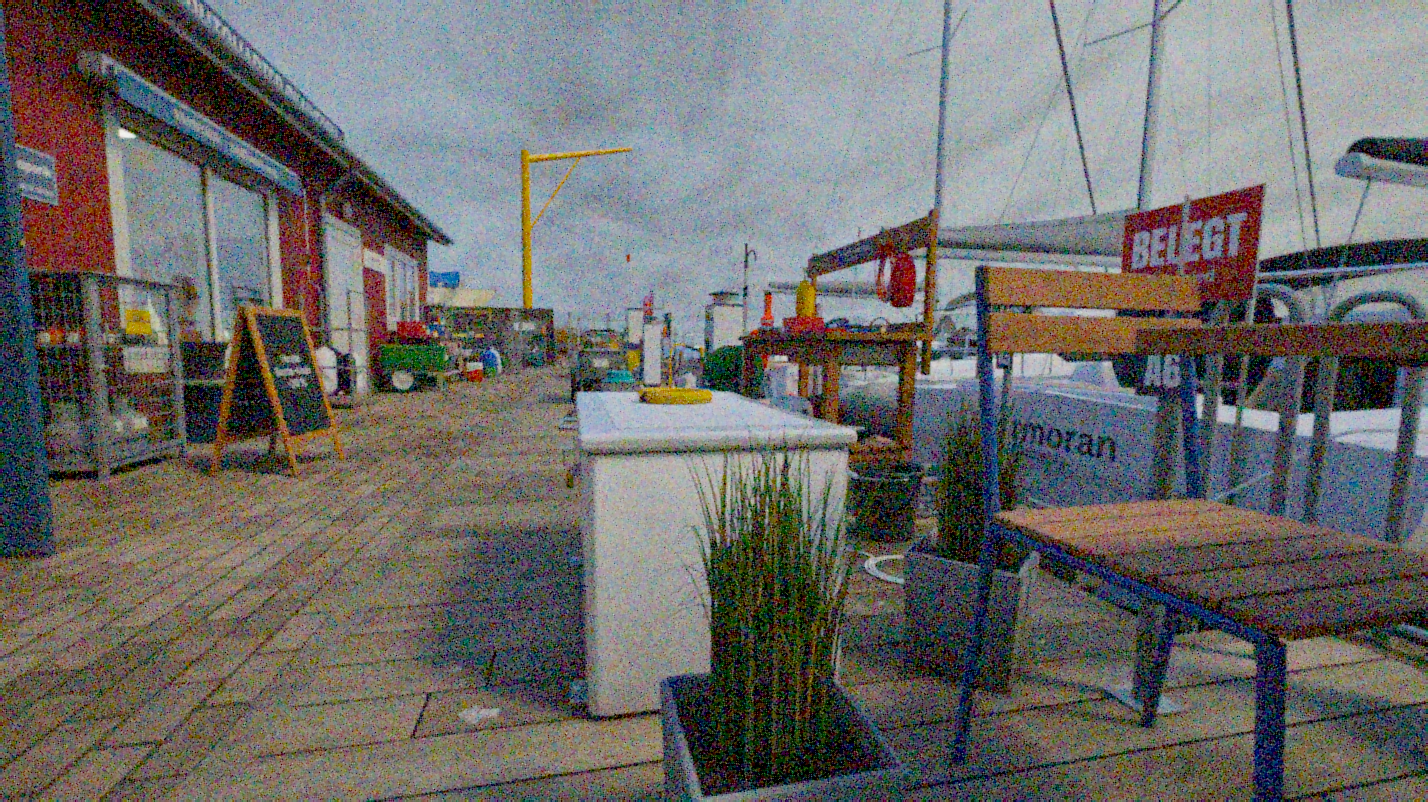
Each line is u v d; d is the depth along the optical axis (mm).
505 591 1723
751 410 1469
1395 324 391
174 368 3541
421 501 2693
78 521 2339
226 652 1370
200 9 5124
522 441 4374
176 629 1476
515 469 3395
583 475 1179
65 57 3333
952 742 1087
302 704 1177
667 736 755
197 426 4124
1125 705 1208
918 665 1343
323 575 1825
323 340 6637
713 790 649
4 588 1705
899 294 2862
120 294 3713
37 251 3145
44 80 3198
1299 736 1119
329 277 6960
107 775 980
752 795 603
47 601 1625
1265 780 579
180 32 3748
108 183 3635
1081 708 1196
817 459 1170
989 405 944
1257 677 586
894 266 2875
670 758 738
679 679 814
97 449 2991
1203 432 1507
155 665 1311
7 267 1858
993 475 939
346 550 2053
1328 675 1331
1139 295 1013
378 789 955
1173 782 995
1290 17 9422
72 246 3367
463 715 1147
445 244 11672
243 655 1359
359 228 7965
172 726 1107
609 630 1112
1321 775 1016
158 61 4089
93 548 2039
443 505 2629
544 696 1212
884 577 1851
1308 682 1302
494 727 1115
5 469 1914
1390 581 676
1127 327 1002
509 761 1023
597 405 1567
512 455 3819
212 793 943
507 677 1279
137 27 3892
